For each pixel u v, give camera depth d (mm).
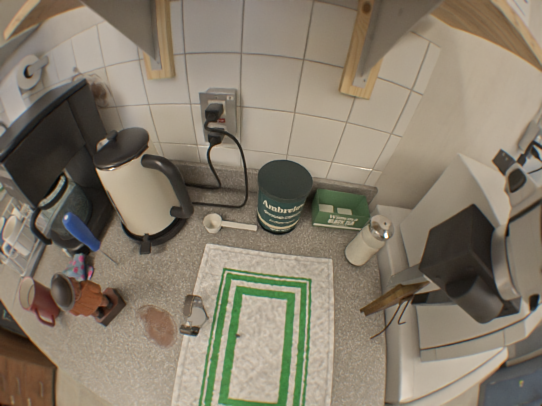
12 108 211
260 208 428
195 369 264
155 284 358
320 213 446
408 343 300
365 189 490
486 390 438
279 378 270
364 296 382
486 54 183
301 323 340
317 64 306
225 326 324
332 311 357
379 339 320
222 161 505
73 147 280
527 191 71
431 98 309
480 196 226
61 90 231
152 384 228
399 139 395
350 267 425
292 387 259
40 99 224
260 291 375
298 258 428
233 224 442
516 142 292
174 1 217
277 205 381
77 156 347
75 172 394
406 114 346
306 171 409
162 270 379
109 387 192
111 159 266
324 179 494
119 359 241
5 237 209
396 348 307
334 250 451
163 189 371
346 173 495
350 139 418
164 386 231
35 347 490
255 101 375
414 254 395
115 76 321
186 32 267
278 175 394
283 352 302
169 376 247
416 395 217
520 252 62
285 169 407
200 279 376
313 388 258
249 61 313
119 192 299
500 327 120
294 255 436
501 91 222
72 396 425
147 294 341
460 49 207
